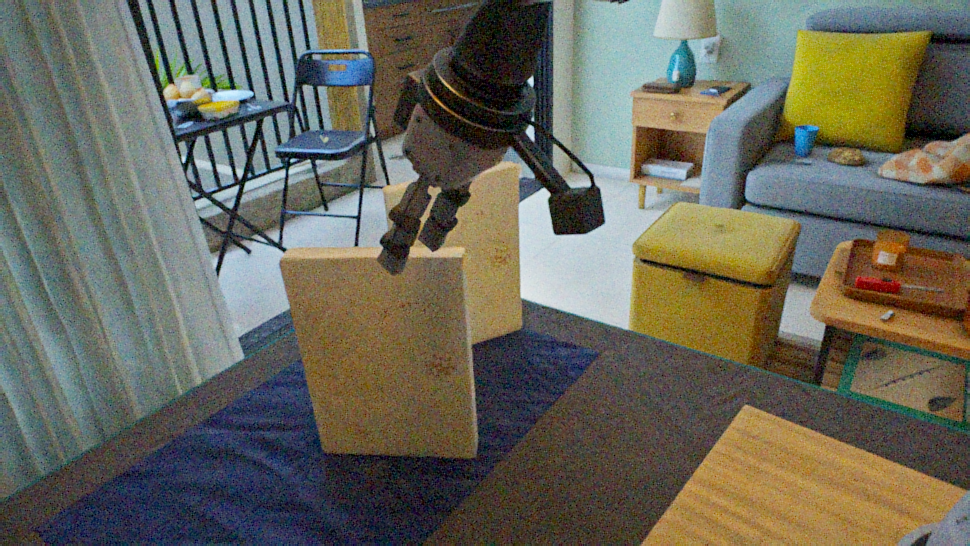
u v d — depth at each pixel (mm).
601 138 3442
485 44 328
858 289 1435
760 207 2265
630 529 514
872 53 2230
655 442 600
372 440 594
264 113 2188
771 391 656
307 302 527
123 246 1522
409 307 521
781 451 560
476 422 591
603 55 3244
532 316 812
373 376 559
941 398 1498
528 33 339
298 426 646
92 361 1511
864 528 484
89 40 1316
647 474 565
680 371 694
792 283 2371
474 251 708
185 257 1648
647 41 3087
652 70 3131
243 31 3720
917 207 1953
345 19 3151
